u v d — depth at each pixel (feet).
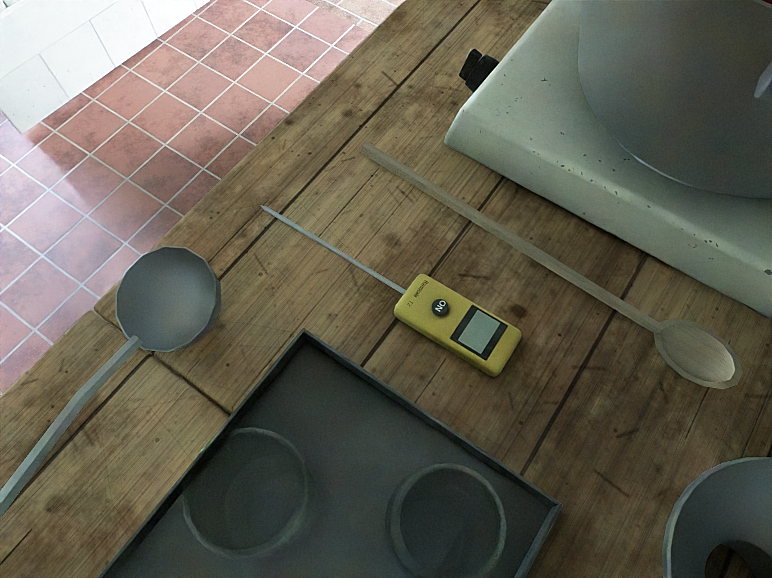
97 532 1.259
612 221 1.516
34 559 1.235
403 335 1.468
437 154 1.726
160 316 1.458
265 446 1.333
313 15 6.274
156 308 1.459
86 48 5.475
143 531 1.216
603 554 1.245
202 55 5.996
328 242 1.588
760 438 1.357
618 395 1.401
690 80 1.089
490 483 1.300
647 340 1.465
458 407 1.386
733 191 1.324
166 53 6.006
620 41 1.188
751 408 1.389
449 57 1.905
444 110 1.803
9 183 5.262
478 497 1.286
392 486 1.296
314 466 1.314
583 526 1.270
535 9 2.011
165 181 5.282
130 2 5.561
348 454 1.326
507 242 1.560
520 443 1.349
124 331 1.352
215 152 5.434
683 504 1.073
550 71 1.601
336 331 1.471
